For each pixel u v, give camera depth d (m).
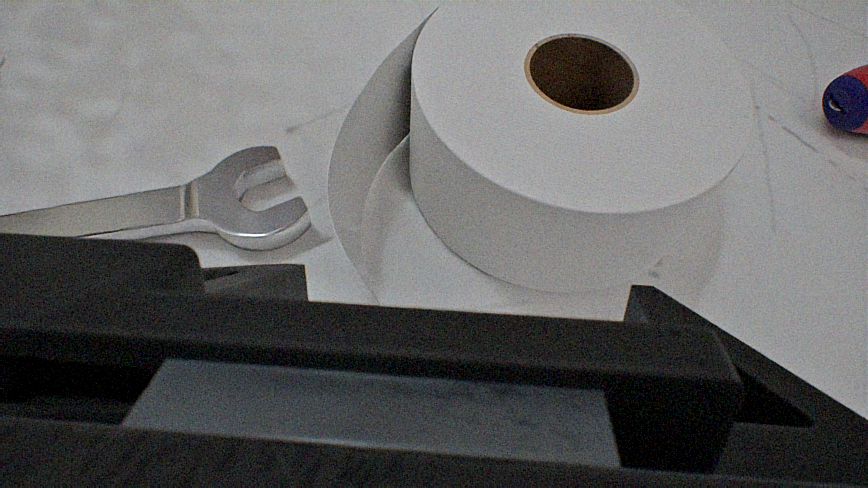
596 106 0.203
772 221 0.211
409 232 0.202
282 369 0.052
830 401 0.081
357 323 0.054
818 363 0.183
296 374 0.052
